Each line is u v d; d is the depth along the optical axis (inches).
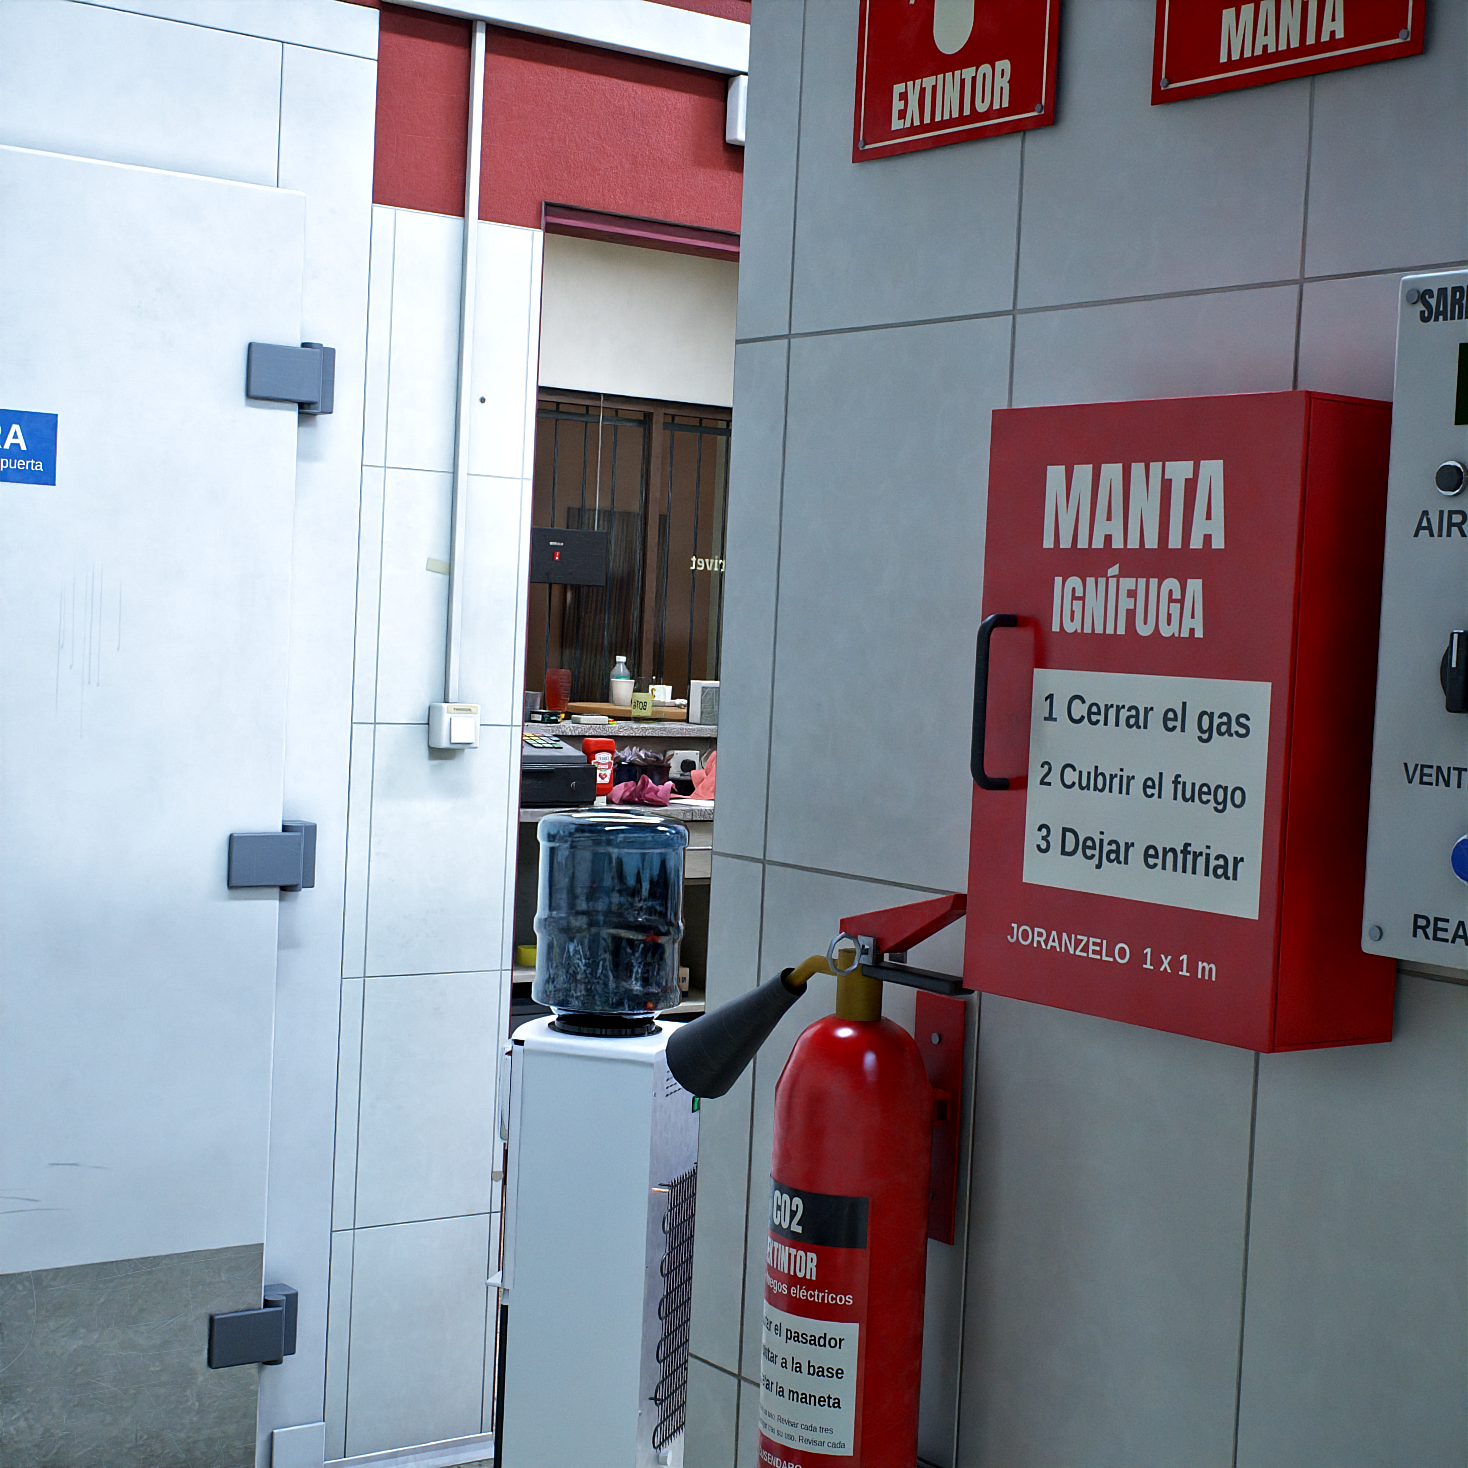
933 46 68.59
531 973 236.47
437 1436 159.04
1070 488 58.25
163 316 139.86
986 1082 66.82
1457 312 50.47
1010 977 59.71
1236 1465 59.56
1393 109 56.27
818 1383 64.52
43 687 137.10
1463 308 50.35
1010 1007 66.09
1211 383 60.58
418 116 152.55
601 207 160.83
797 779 73.61
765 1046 74.73
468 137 154.19
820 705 72.77
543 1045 140.92
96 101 140.10
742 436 75.98
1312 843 53.64
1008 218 66.48
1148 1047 62.02
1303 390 52.65
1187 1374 60.86
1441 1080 54.91
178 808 142.28
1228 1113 59.87
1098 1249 63.36
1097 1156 63.42
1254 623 53.66
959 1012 67.15
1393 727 51.64
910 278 69.71
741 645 75.91
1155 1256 61.76
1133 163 62.81
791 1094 65.01
